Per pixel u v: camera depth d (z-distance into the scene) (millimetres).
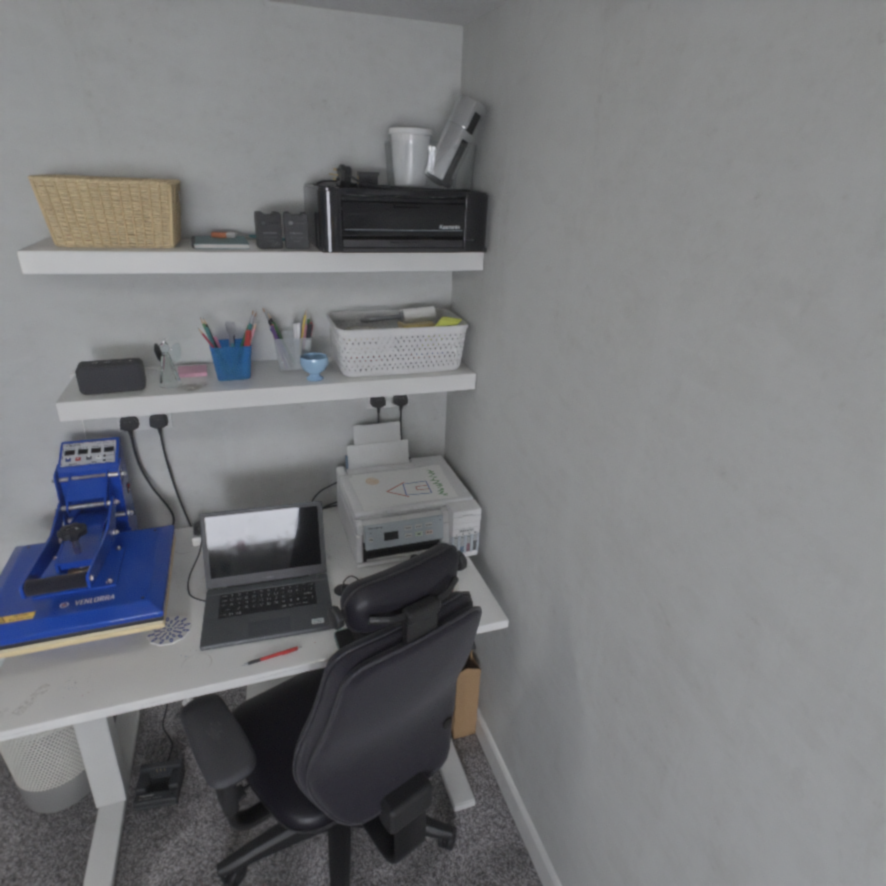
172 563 1604
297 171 1644
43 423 1694
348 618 1043
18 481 1735
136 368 1509
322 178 1671
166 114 1500
